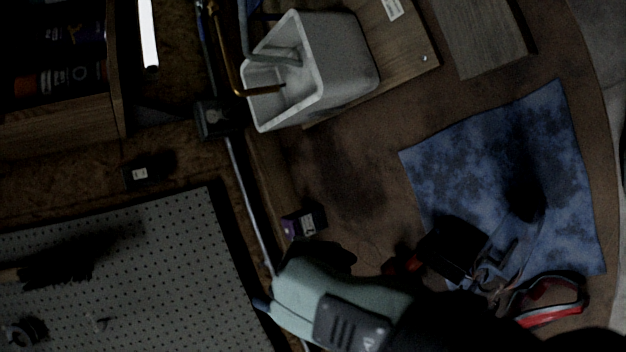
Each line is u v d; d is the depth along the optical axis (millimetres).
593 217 236
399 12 433
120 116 457
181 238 592
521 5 295
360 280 128
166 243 569
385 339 94
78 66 397
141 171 577
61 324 341
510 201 346
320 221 702
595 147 238
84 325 377
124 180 557
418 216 490
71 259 400
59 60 548
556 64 273
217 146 742
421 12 419
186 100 730
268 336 634
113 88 385
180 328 506
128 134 619
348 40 469
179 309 525
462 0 284
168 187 640
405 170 498
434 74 426
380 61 484
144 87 673
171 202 607
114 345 397
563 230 275
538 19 281
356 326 108
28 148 390
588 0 696
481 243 365
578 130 258
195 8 801
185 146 694
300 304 131
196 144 712
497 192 363
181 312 524
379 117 530
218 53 820
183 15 789
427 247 383
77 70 392
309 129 706
